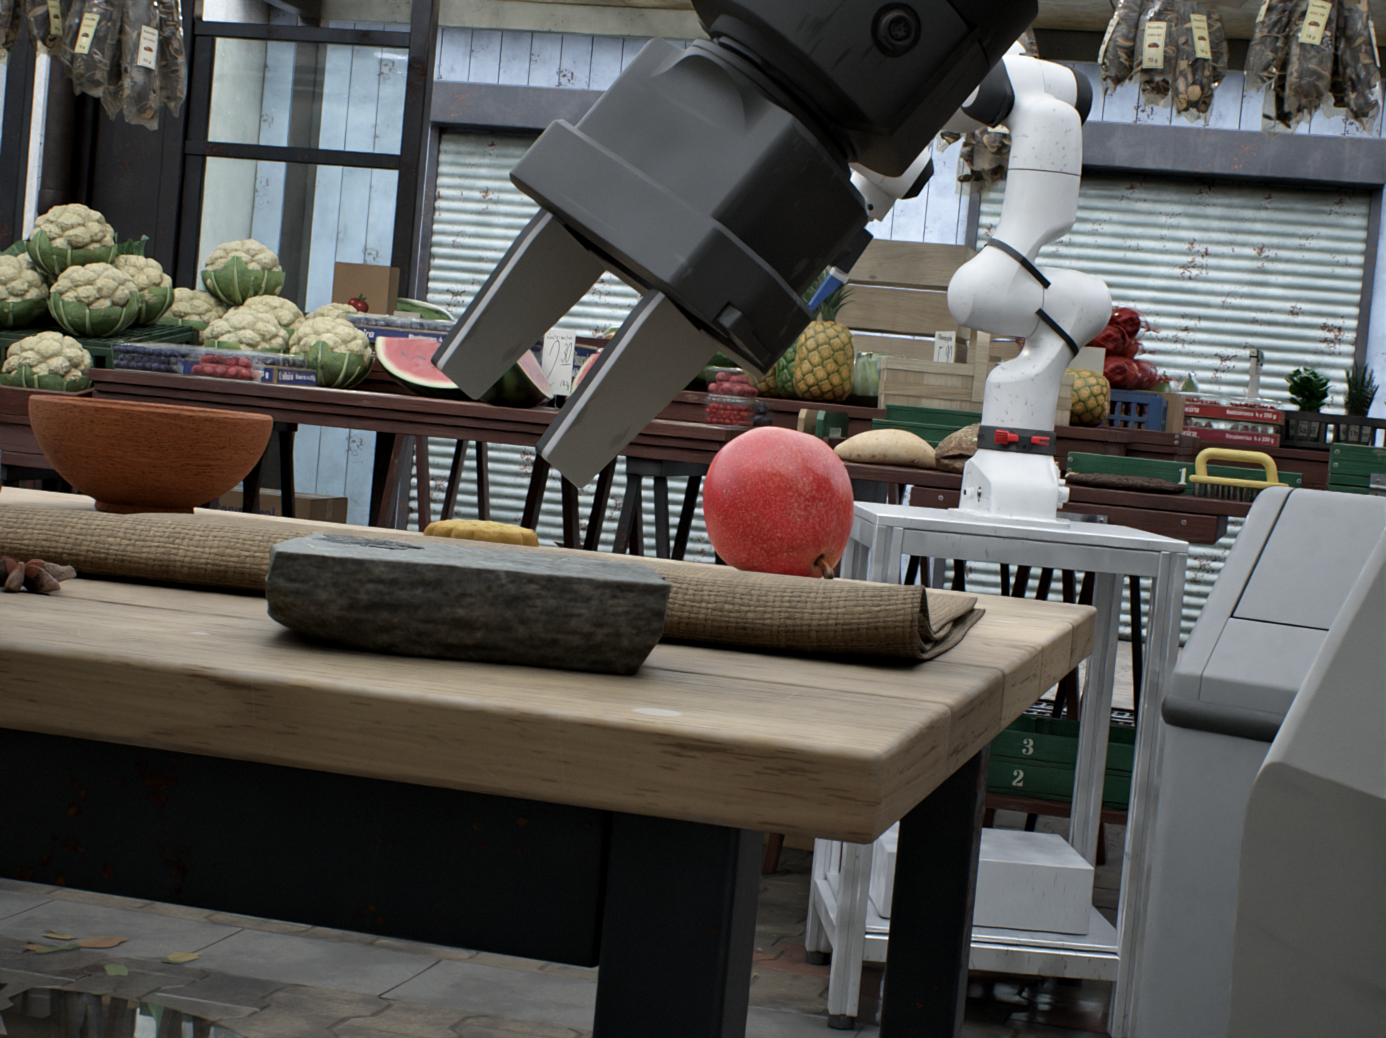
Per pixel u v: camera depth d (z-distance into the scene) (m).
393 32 7.273
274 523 1.126
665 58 0.765
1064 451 4.624
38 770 0.709
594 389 0.730
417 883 0.681
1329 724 0.339
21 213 7.610
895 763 0.625
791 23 0.723
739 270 0.714
